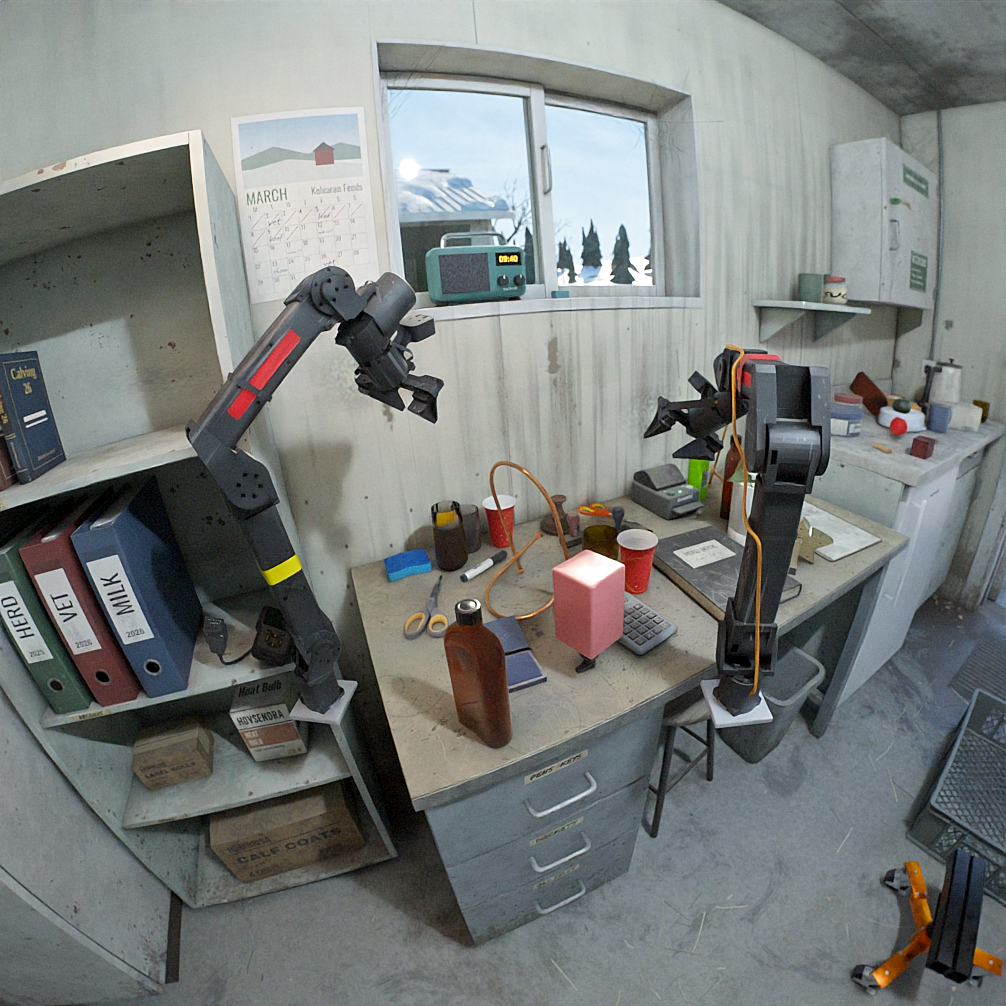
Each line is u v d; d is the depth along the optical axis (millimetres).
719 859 982
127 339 712
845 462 1128
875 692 1365
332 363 907
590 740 616
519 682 684
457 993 754
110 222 591
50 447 615
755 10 888
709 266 1189
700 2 871
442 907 953
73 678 605
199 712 1023
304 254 806
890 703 1302
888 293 1255
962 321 1421
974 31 644
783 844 974
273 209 750
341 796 992
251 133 675
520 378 1086
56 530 597
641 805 819
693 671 677
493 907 761
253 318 811
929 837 808
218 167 548
